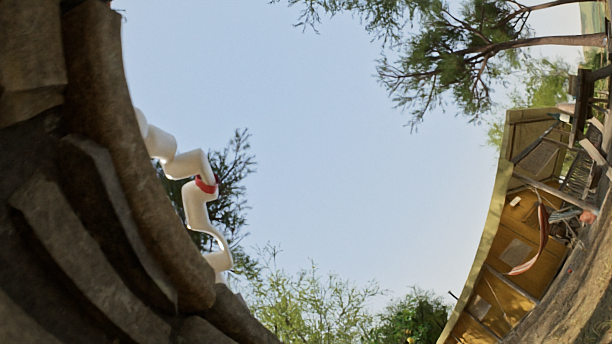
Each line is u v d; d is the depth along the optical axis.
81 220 0.070
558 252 4.136
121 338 0.053
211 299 0.190
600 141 1.652
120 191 0.110
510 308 3.980
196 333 0.141
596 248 1.153
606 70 0.925
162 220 0.158
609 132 1.053
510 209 6.433
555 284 2.660
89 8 0.056
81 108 0.077
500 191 3.515
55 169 0.052
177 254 0.163
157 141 0.413
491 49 9.285
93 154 0.081
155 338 0.080
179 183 7.482
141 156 0.147
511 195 7.076
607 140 1.085
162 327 0.097
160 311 0.123
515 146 6.624
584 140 1.298
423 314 11.630
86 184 0.076
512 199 6.857
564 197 2.527
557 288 2.122
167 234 0.158
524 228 5.463
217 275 0.587
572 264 2.032
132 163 0.128
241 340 0.217
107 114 0.099
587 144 1.274
